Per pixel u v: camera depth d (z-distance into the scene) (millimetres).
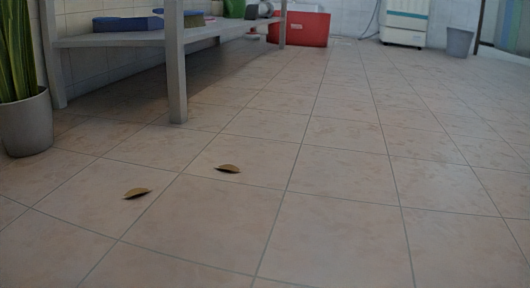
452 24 2948
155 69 1418
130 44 750
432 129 839
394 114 941
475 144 753
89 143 678
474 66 2156
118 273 349
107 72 1158
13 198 460
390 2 2603
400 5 2591
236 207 493
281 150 684
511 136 822
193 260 383
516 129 884
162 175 570
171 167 598
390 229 449
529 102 1259
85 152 636
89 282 329
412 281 353
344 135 773
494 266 362
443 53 2724
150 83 1179
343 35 3305
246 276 364
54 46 810
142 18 928
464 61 2361
